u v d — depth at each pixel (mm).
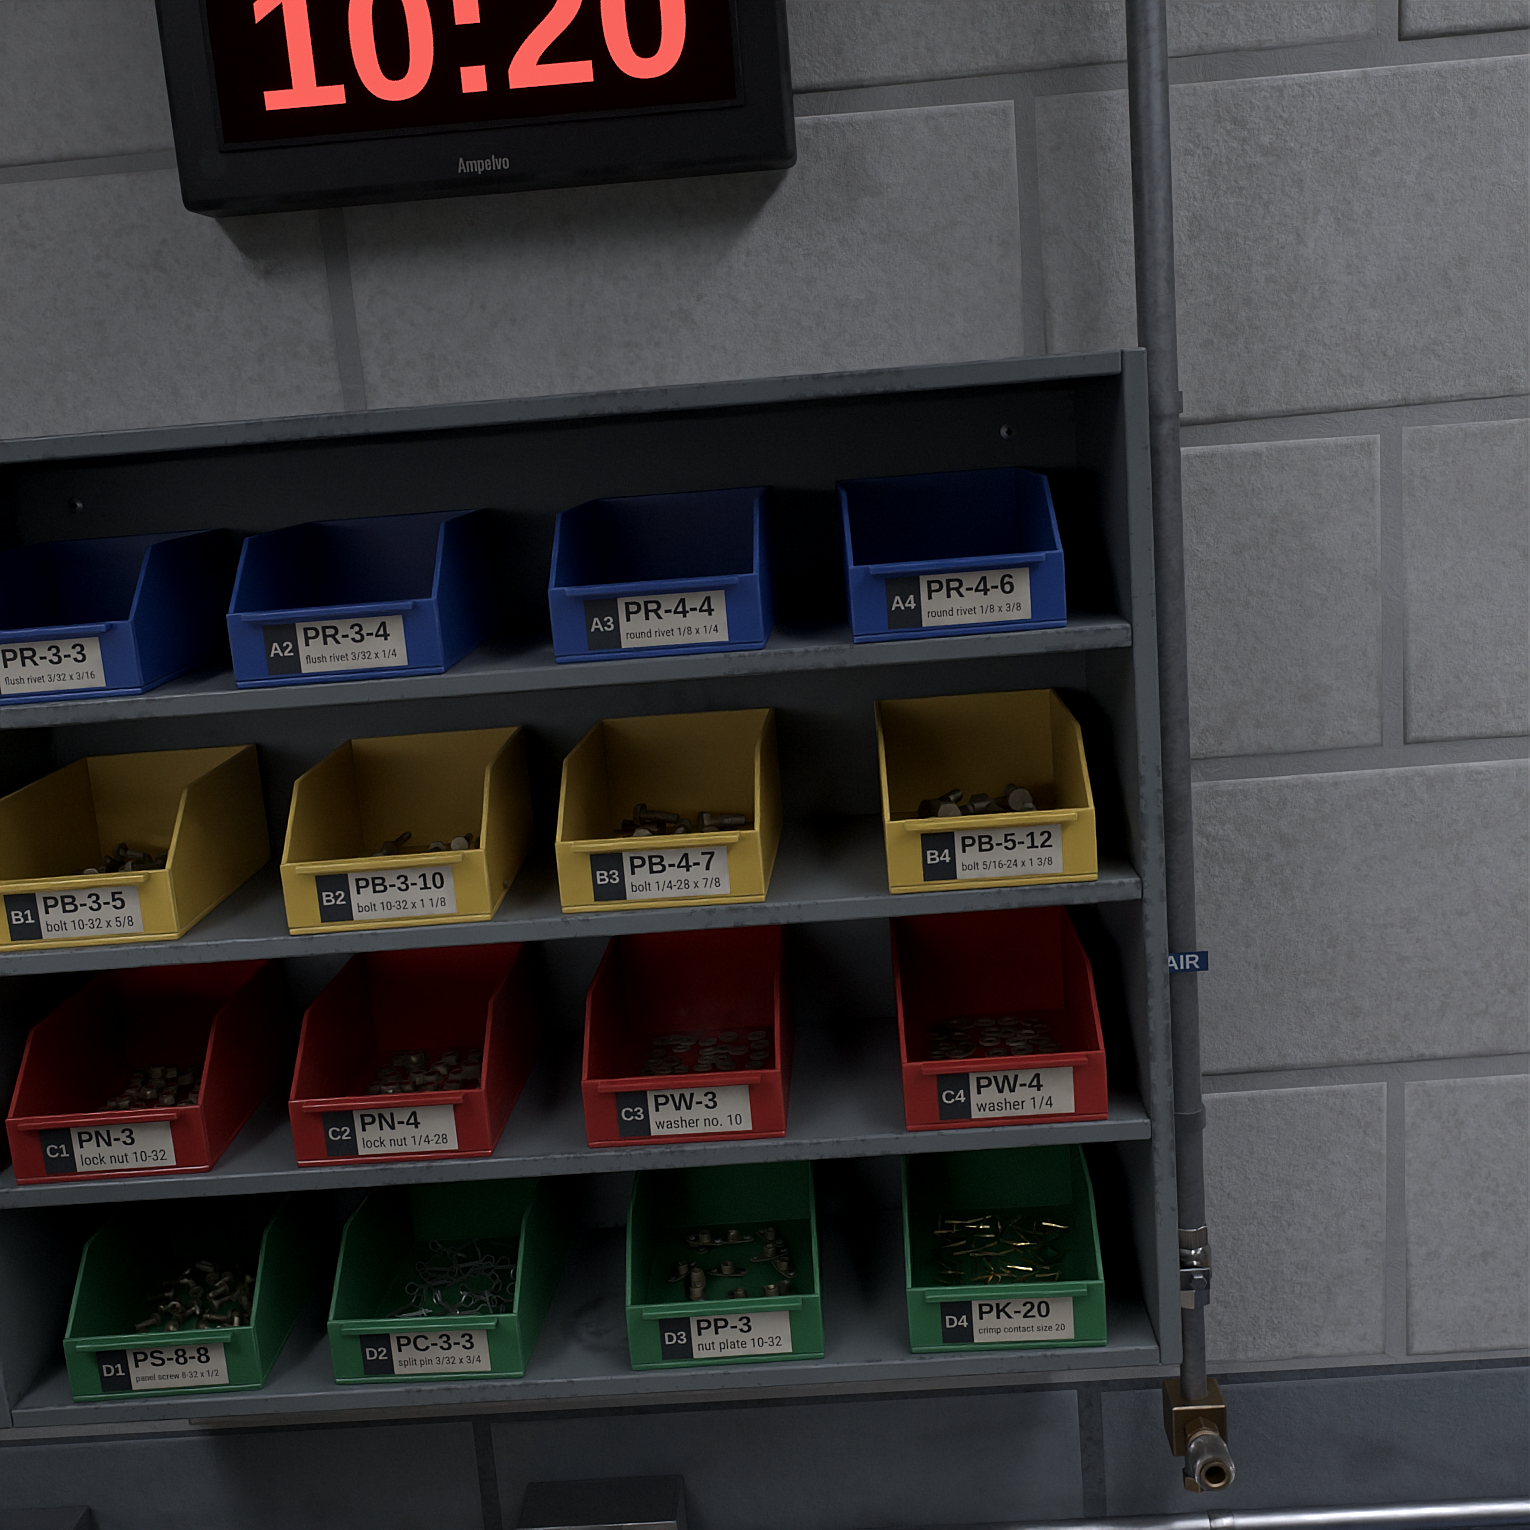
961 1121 938
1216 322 1032
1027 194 1023
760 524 917
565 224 1032
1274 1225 1146
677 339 1044
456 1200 1135
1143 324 983
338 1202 1154
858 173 1022
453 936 924
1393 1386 1166
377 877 919
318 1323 1056
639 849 915
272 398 1058
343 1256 1004
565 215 1031
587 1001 977
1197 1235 1088
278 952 929
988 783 1064
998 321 1036
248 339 1051
